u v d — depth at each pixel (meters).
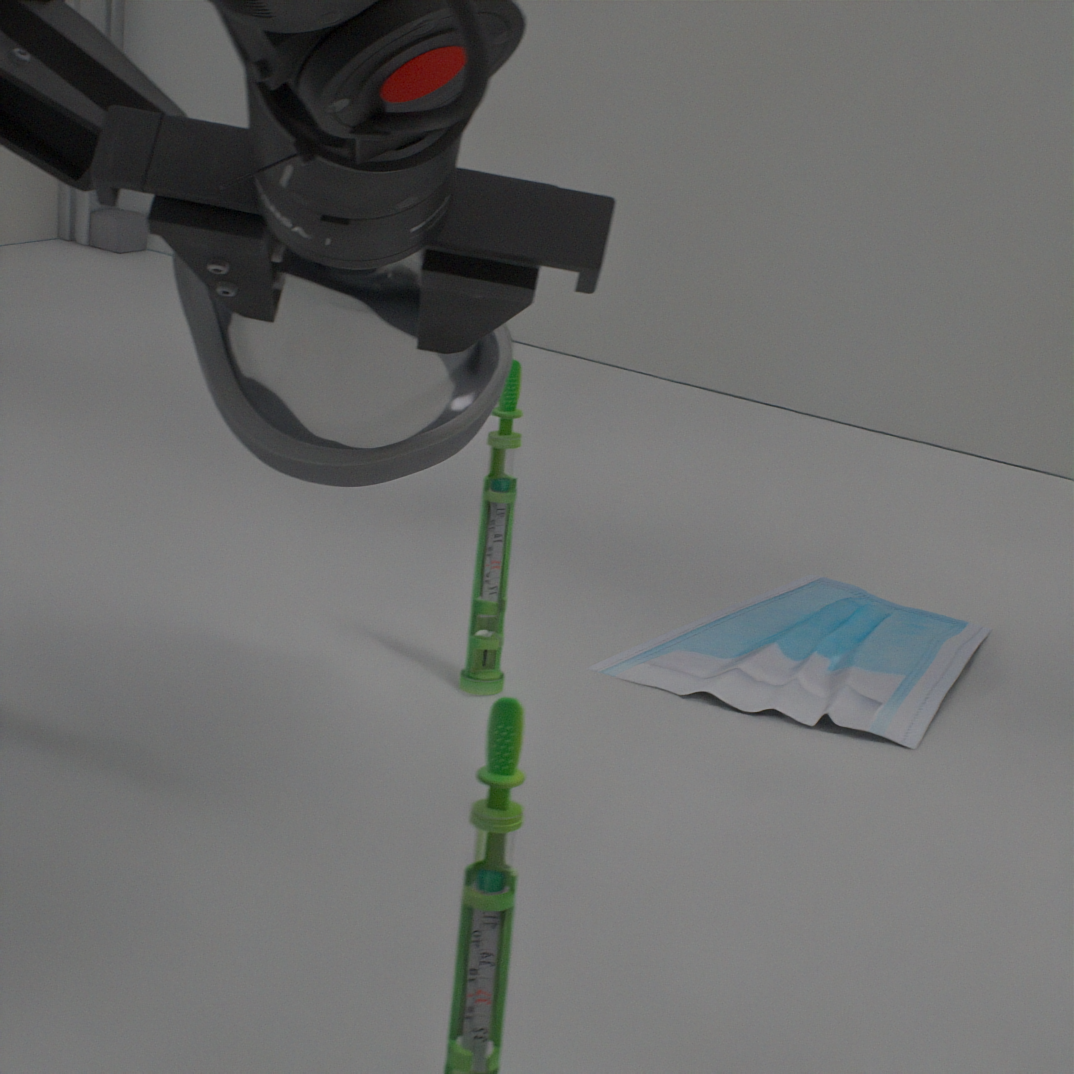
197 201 0.740
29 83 0.815
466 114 0.566
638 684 1.018
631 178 1.496
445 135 0.657
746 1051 0.737
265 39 0.593
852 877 0.858
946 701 1.027
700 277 1.482
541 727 0.965
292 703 0.969
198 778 0.894
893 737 0.976
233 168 0.740
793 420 1.444
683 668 1.038
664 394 1.479
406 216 0.705
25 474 1.227
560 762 0.934
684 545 1.201
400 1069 0.712
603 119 1.498
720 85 1.443
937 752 0.973
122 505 1.192
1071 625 1.132
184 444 1.299
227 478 1.247
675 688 1.015
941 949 0.811
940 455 1.395
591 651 1.050
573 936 0.799
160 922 0.786
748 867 0.859
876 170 1.396
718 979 0.779
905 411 1.420
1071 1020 0.772
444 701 0.983
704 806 0.905
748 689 1.012
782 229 1.441
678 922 0.814
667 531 1.220
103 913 0.789
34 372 1.413
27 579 1.081
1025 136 1.337
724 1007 0.762
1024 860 0.883
